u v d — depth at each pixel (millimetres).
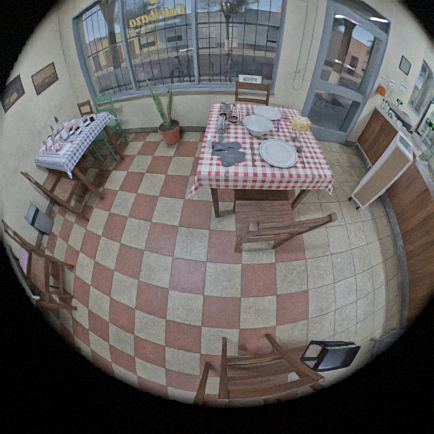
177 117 2035
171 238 1221
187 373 338
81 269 802
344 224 1299
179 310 801
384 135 1428
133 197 1463
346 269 973
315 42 1120
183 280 984
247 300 896
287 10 895
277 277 1019
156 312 752
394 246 979
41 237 773
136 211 1359
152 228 1264
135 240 1160
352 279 886
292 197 1540
